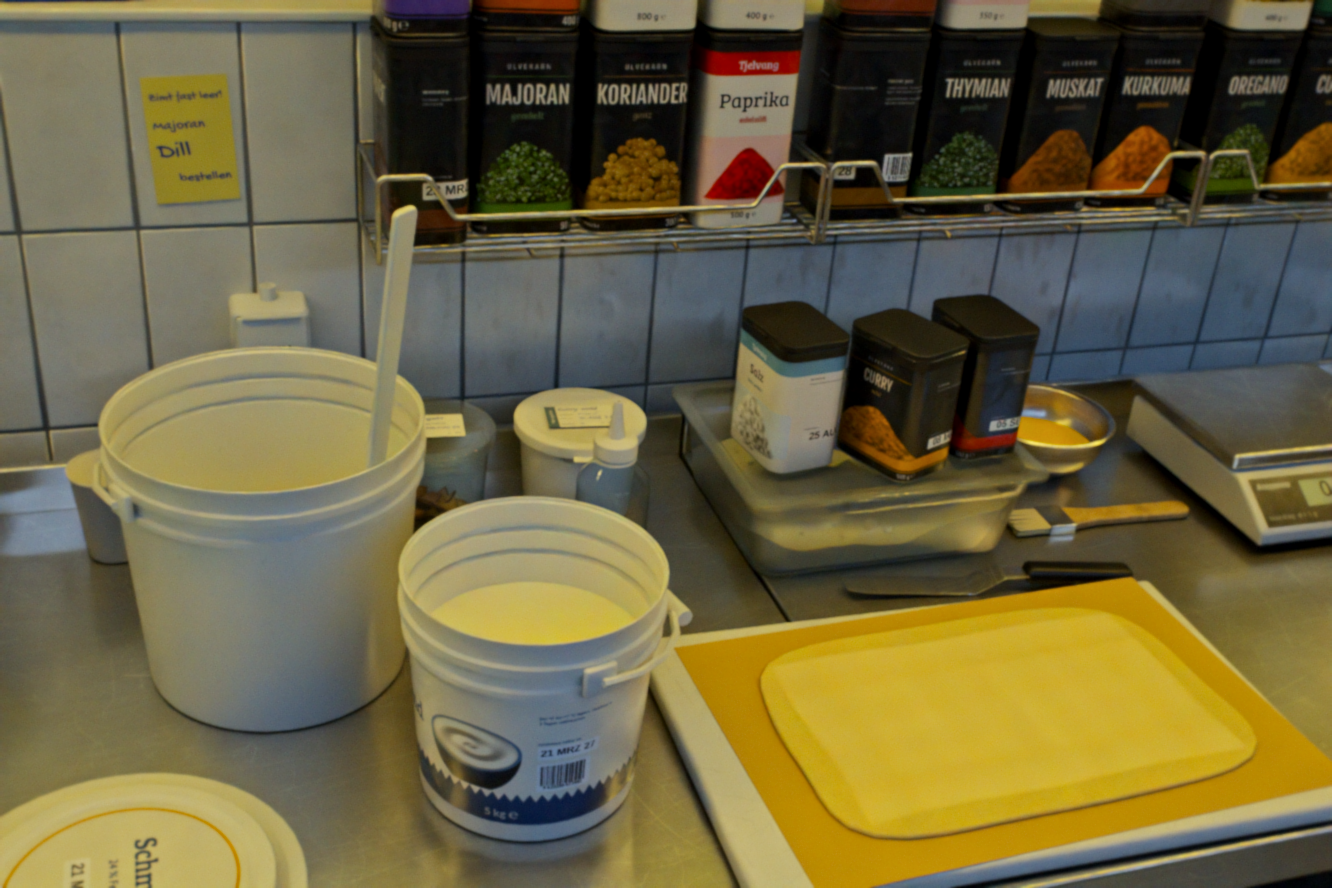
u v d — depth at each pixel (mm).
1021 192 1580
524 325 1588
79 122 1354
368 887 1082
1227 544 1600
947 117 1516
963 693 1289
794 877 1091
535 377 1623
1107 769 1214
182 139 1387
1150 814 1178
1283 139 1663
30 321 1428
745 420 1473
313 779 1177
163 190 1404
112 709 1232
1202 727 1272
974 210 1579
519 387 1623
